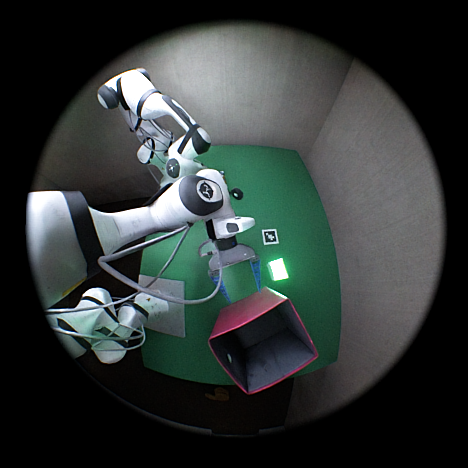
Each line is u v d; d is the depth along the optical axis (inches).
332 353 13.58
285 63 11.85
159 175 54.19
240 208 27.68
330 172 30.69
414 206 6.89
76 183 38.86
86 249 2.06
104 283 46.71
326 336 15.82
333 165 28.58
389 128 7.36
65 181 31.93
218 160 34.74
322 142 30.95
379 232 15.28
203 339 16.78
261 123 31.84
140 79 4.56
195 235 25.07
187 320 18.22
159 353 14.30
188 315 18.65
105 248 3.59
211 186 8.28
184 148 12.70
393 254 11.37
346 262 25.10
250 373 9.35
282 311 16.01
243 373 9.07
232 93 22.07
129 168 44.70
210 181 8.28
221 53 10.48
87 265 2.01
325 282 20.89
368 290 15.97
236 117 30.07
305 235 25.20
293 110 25.39
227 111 27.91
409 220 8.12
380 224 15.02
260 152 36.88
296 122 29.37
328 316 17.75
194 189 6.93
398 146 7.18
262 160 34.97
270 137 37.06
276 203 28.38
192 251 23.72
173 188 6.97
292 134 34.37
